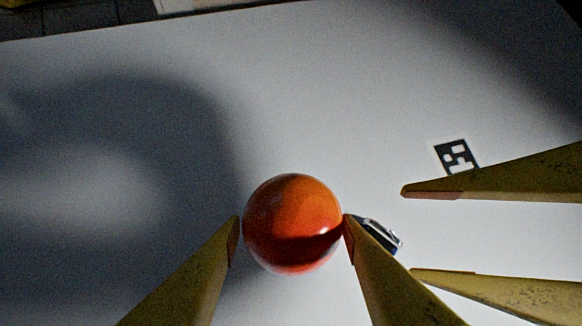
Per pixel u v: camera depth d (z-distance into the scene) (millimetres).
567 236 505
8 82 485
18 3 1391
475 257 469
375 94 574
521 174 169
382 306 107
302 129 521
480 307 439
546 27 726
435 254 462
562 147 172
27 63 503
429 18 683
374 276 122
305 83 562
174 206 440
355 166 506
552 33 719
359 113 551
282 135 511
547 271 475
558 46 703
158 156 468
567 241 501
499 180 170
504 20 715
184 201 445
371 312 119
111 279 392
